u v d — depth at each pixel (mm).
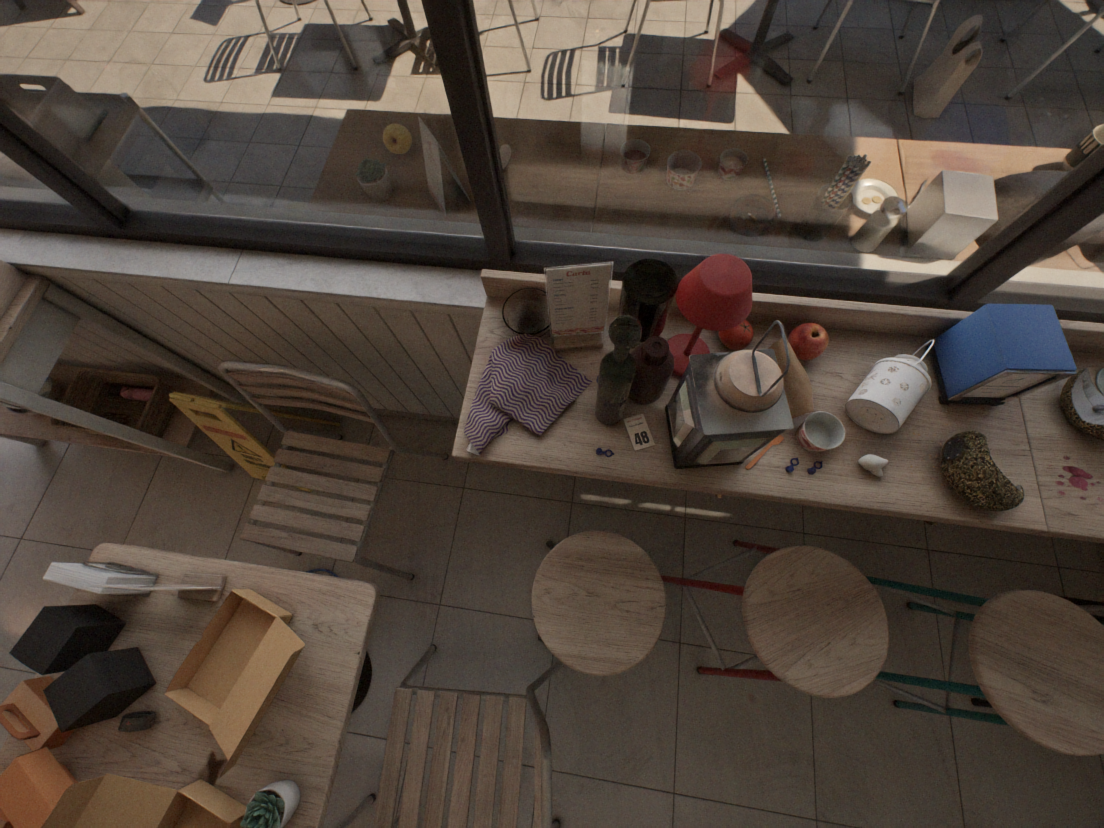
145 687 1034
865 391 884
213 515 1941
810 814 1502
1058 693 961
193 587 1025
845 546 1780
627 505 1874
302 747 998
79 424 1400
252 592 1102
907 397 795
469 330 1220
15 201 1208
